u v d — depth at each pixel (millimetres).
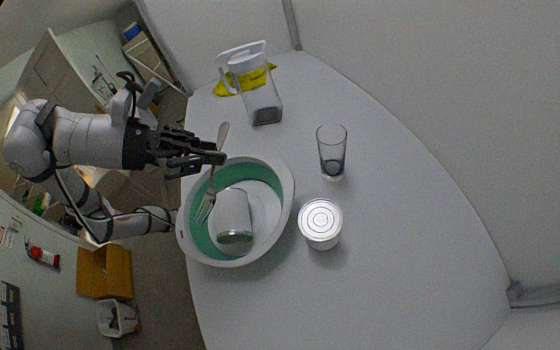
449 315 223
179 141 245
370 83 582
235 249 407
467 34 166
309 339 283
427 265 302
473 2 106
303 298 335
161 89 3439
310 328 296
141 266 1250
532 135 120
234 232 348
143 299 1071
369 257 350
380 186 430
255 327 315
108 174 971
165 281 1145
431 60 293
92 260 1070
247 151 591
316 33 726
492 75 163
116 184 1041
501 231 233
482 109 222
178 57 808
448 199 361
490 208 266
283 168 404
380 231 373
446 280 269
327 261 368
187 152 236
